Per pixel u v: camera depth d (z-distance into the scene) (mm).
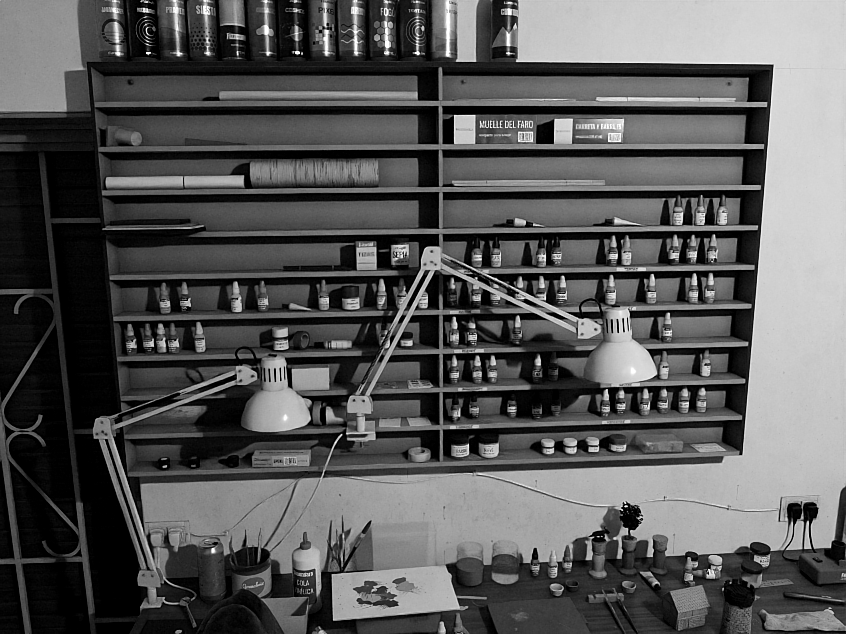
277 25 1634
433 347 1746
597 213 1764
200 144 1602
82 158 1879
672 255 1747
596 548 1844
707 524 1955
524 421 1786
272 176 1623
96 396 2003
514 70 1656
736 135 1752
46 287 1936
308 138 1682
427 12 1652
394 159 1705
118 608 2129
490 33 1626
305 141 1683
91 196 1899
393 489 1870
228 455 1816
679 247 1795
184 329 1747
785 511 1955
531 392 1841
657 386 1862
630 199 1763
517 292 1574
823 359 1886
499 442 1861
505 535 1918
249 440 1812
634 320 1824
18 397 1988
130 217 1688
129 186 1612
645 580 1839
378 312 1698
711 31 1705
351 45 1581
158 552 1834
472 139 1640
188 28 1566
